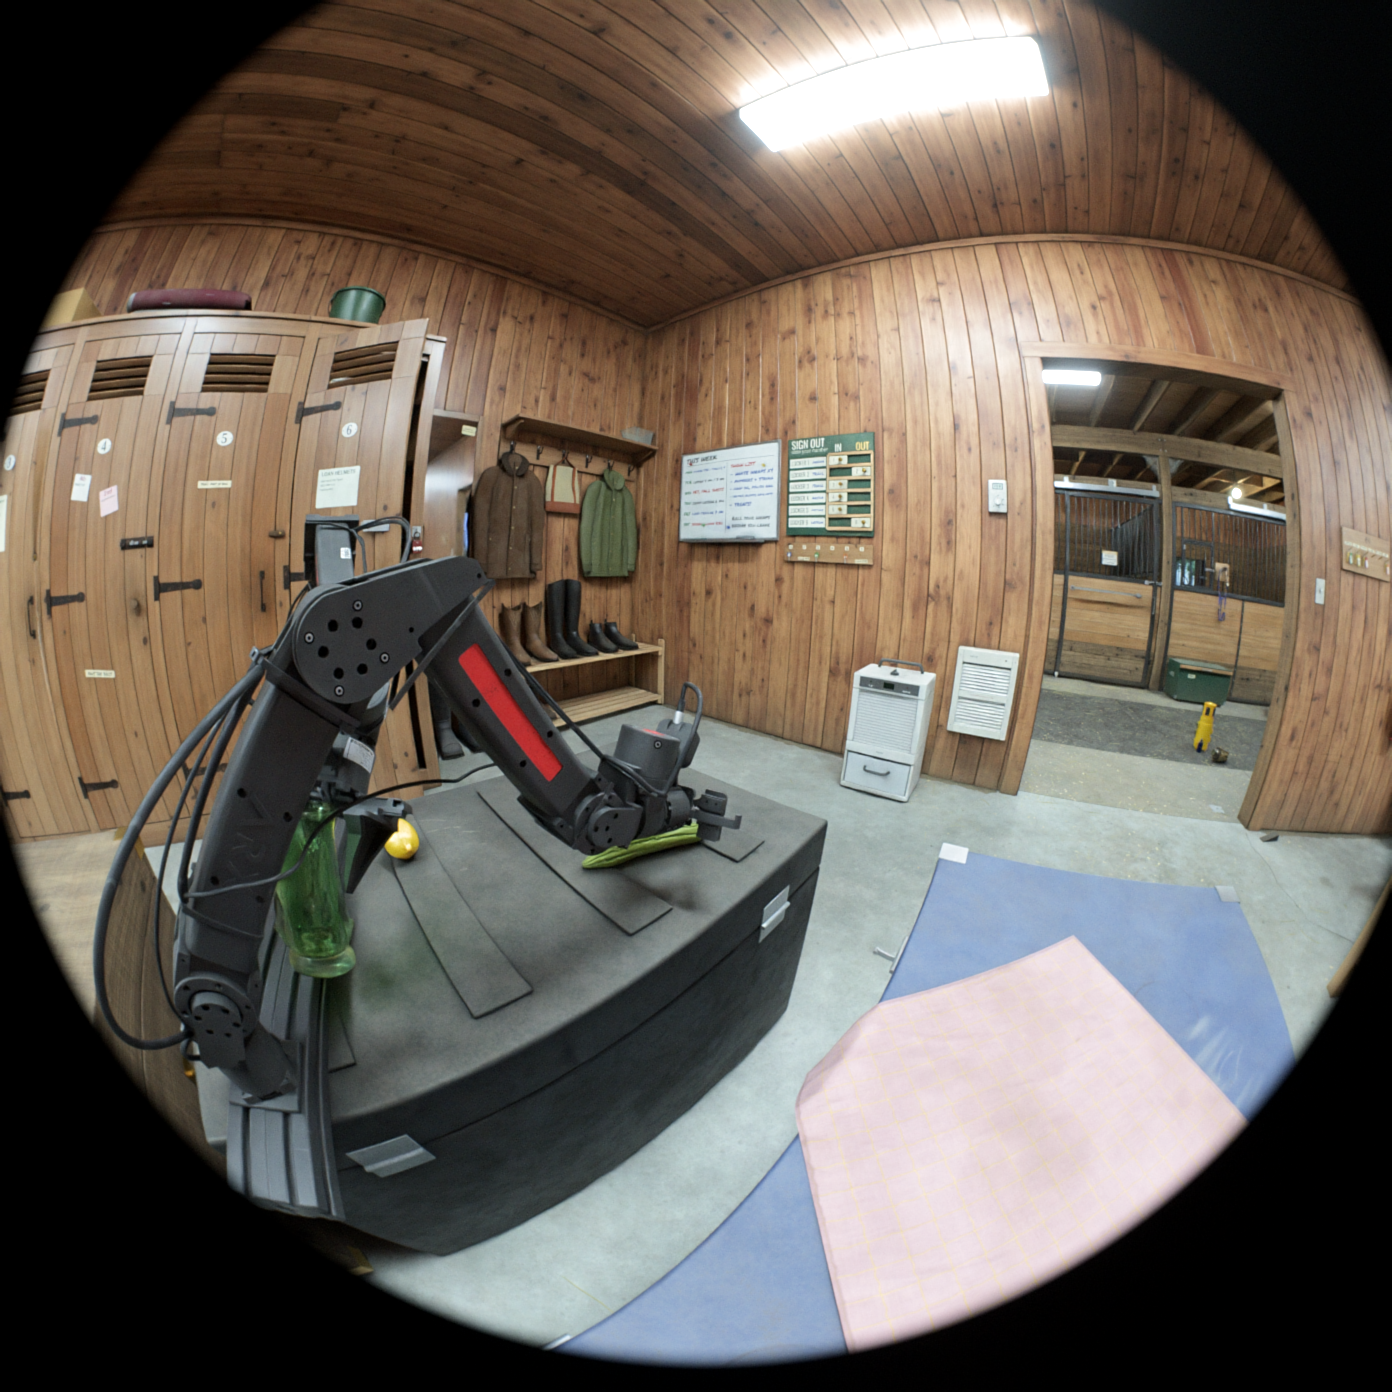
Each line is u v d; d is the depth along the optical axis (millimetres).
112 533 463
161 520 648
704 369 2723
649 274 2261
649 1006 369
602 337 2743
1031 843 1325
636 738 405
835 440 2201
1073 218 986
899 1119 163
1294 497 628
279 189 618
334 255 1182
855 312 2010
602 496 2887
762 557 2585
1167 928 240
